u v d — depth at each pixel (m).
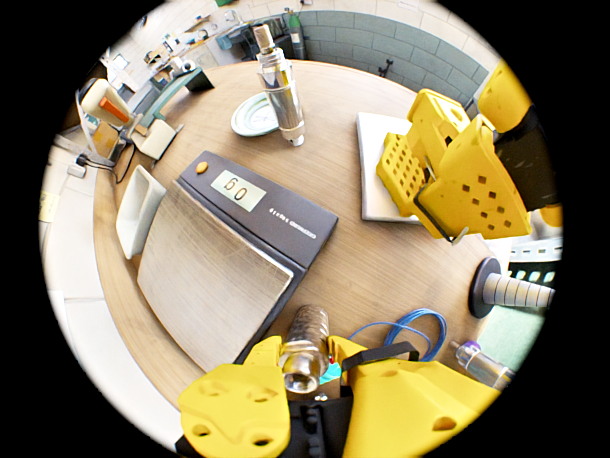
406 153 0.110
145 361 0.069
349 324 0.125
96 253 0.108
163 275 0.120
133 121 0.212
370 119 0.140
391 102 0.157
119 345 0.060
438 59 0.457
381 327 0.119
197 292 0.110
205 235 0.117
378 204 0.124
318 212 0.127
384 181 0.122
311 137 0.163
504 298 0.052
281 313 0.137
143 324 0.114
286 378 0.054
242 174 0.145
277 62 0.063
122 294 0.117
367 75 0.174
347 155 0.153
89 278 0.077
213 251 0.113
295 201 0.131
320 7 0.449
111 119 0.098
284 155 0.164
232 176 0.143
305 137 0.164
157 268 0.123
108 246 0.148
